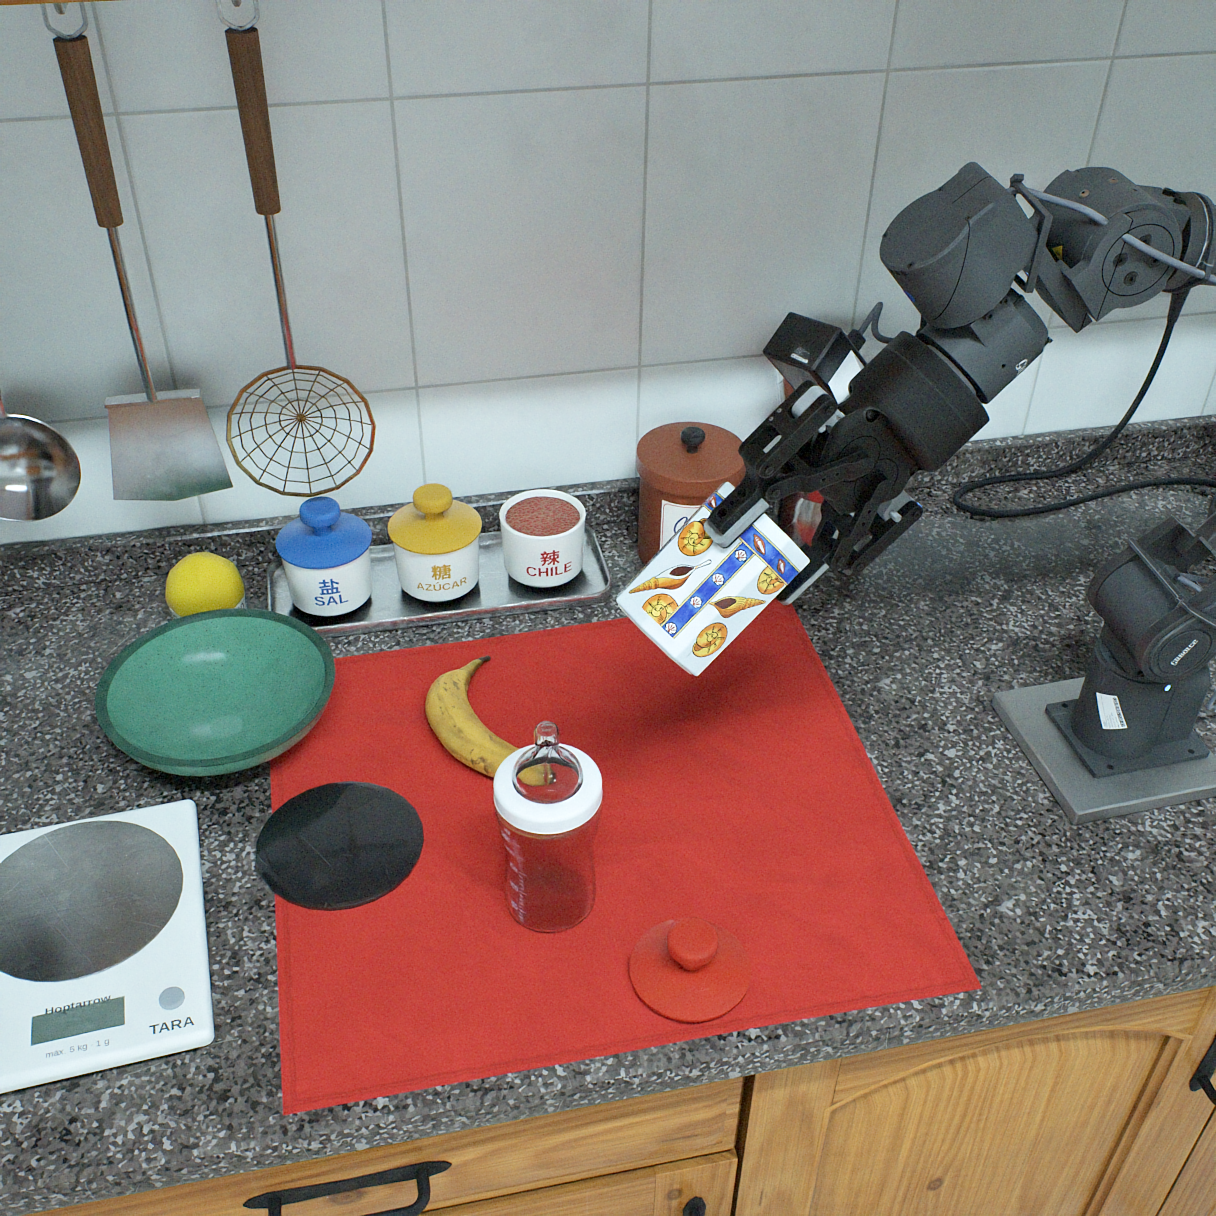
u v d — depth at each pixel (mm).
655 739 1086
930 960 928
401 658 1155
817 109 1118
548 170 1101
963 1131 1058
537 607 1201
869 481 824
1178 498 1363
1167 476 1393
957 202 751
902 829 1018
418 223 1105
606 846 1000
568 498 1230
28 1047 845
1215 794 1047
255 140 958
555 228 1134
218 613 1118
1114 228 744
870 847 1004
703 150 1119
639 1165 984
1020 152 1183
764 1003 899
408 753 1069
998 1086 1025
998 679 1150
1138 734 1035
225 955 922
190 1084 847
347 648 1165
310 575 1149
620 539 1293
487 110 1060
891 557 1279
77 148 1012
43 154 1010
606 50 1052
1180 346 1355
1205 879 988
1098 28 1128
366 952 924
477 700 1117
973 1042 968
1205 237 774
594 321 1196
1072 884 982
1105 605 1008
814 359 835
